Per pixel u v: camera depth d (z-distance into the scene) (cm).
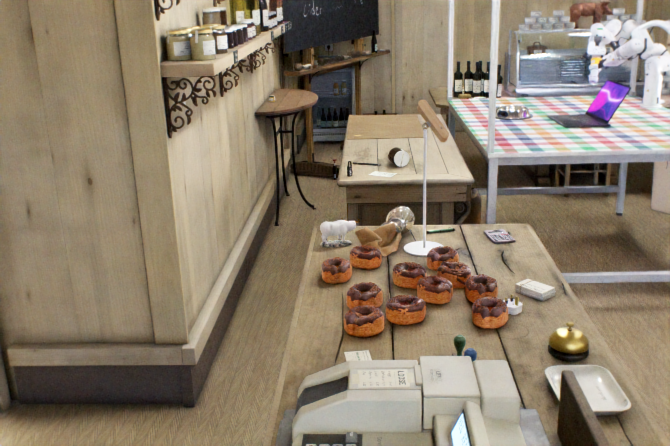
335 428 109.9
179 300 303.0
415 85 836.2
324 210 576.7
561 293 191.0
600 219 534.6
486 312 171.8
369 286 188.1
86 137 285.2
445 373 113.0
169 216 291.6
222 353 359.2
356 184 350.1
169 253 296.6
